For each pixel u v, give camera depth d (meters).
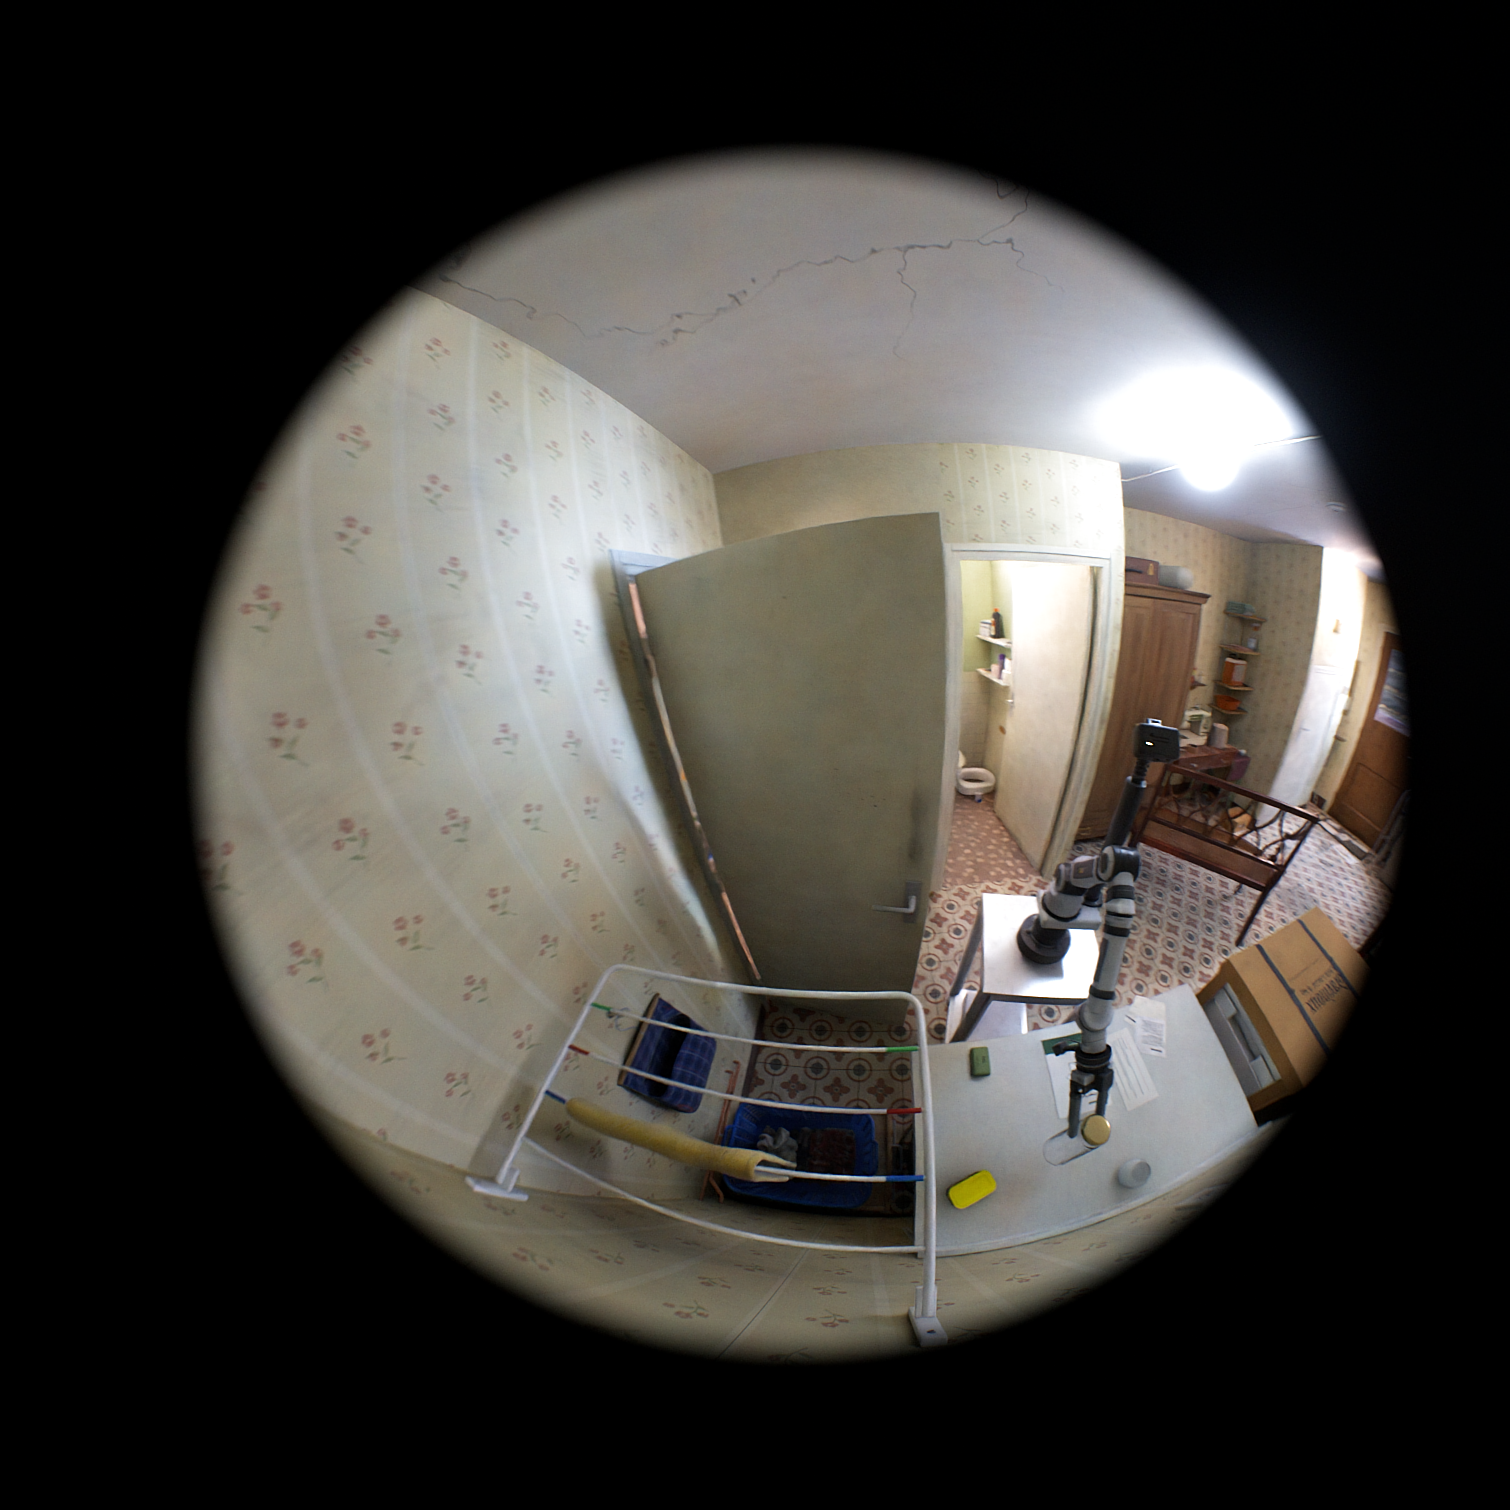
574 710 0.573
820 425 0.918
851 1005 1.354
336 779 0.171
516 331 0.222
